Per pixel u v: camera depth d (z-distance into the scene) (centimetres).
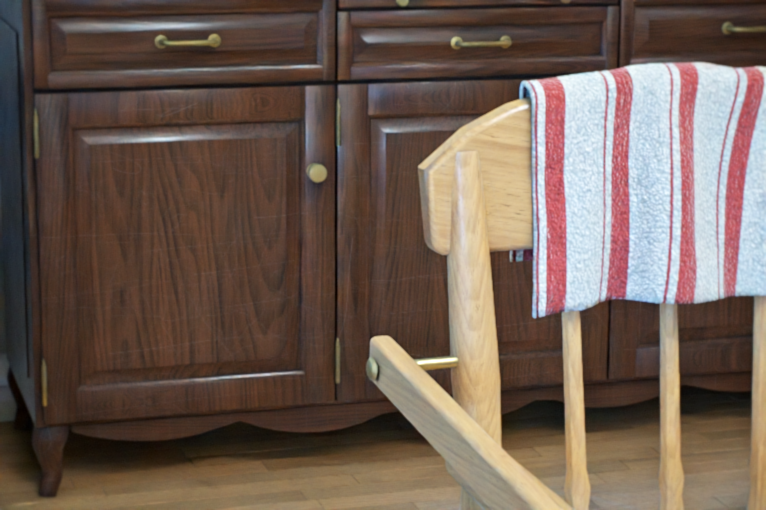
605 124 125.2
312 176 329.1
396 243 339.5
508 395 354.6
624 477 346.5
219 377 335.3
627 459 356.4
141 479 343.4
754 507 133.7
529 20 338.0
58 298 323.7
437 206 122.9
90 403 329.2
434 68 334.6
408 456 357.1
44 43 314.2
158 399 332.6
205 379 334.6
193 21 321.3
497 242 124.9
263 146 328.8
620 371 357.6
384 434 370.0
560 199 125.2
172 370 332.9
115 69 319.0
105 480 342.7
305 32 327.0
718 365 363.4
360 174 334.7
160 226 326.4
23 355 338.3
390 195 337.3
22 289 333.7
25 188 323.9
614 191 126.8
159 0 318.2
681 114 126.7
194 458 355.0
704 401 393.1
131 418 334.1
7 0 334.7
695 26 347.6
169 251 327.8
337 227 335.6
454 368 124.6
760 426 133.2
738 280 131.4
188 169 325.8
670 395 130.5
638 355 358.0
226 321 333.4
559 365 353.7
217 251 330.3
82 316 326.5
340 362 341.0
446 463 125.1
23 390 345.5
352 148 333.3
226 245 330.5
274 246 333.1
